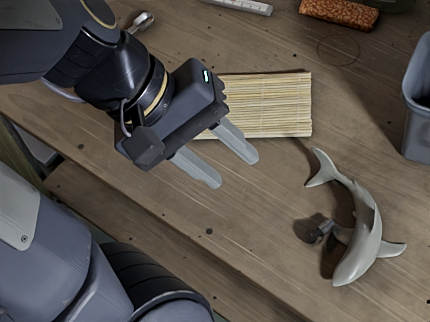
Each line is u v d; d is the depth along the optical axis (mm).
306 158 807
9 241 329
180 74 545
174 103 537
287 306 741
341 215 767
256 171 811
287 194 790
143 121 507
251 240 772
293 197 787
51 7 422
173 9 952
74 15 447
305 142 817
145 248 1536
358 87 841
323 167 772
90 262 389
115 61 498
